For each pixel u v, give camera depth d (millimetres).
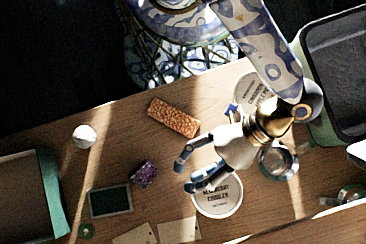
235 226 989
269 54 667
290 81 685
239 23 646
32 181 1017
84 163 1019
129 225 1000
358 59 1005
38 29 1998
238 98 913
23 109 1963
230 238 987
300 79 690
